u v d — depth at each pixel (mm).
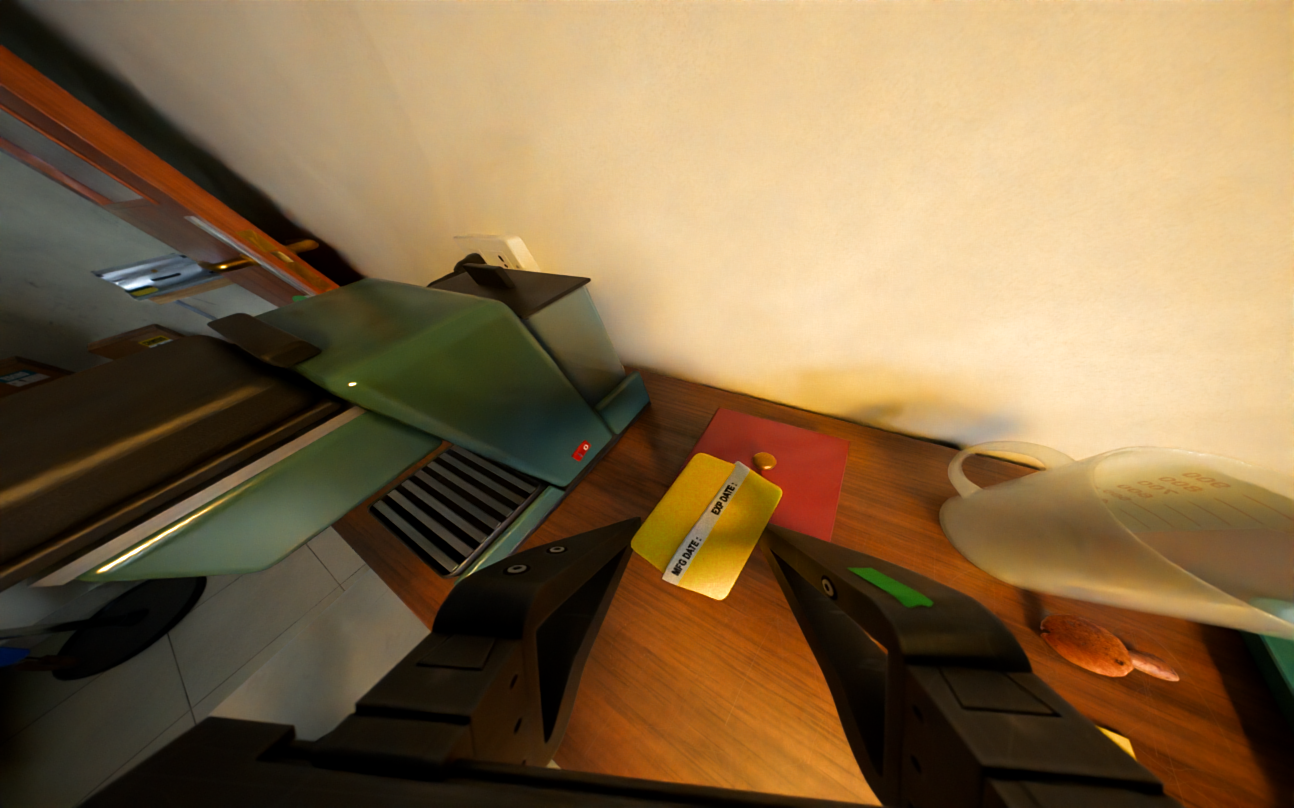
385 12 198
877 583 57
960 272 186
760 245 227
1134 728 168
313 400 127
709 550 98
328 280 546
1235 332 156
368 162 342
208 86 347
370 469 154
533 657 54
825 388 342
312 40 239
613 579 94
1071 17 105
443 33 194
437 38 198
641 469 332
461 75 213
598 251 307
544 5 162
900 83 133
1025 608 211
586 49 170
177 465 103
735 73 153
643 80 171
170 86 381
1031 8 107
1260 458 205
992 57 118
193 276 1656
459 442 172
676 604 235
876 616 51
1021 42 113
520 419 201
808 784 167
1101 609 206
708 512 104
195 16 268
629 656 215
